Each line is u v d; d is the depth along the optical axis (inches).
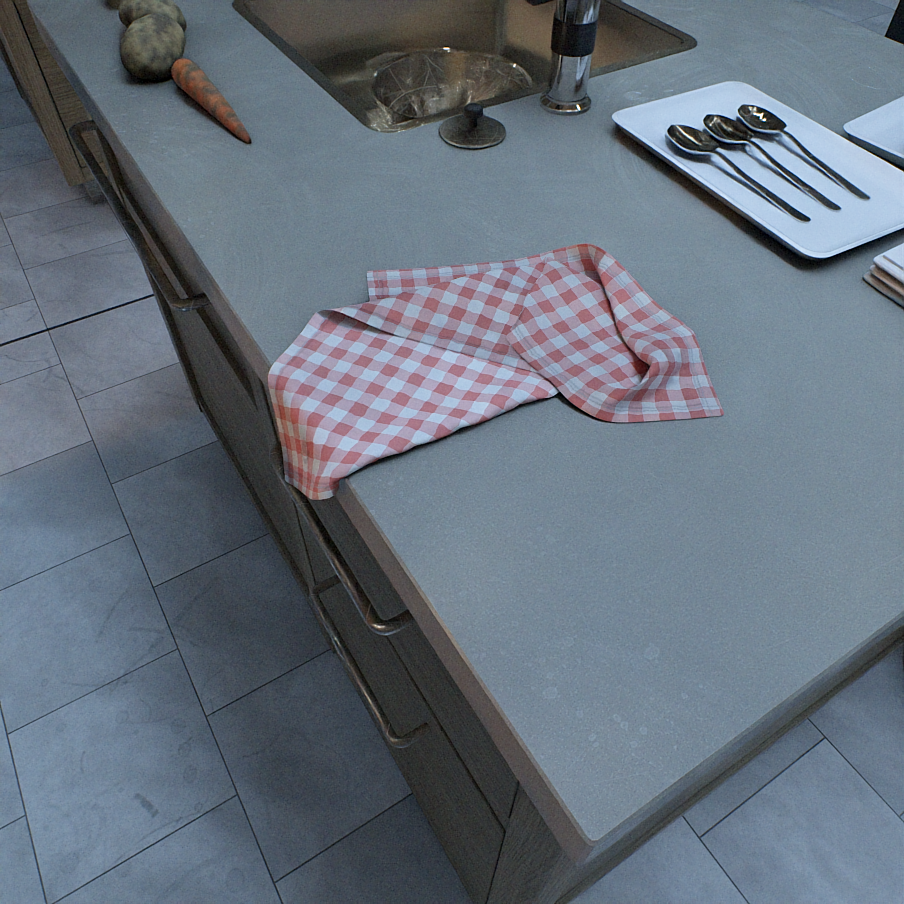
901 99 32.36
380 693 37.27
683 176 29.24
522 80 43.11
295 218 26.98
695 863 45.16
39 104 78.99
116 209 35.58
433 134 31.16
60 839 45.54
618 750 14.90
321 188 28.32
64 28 37.79
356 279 24.70
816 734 50.31
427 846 45.56
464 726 23.11
